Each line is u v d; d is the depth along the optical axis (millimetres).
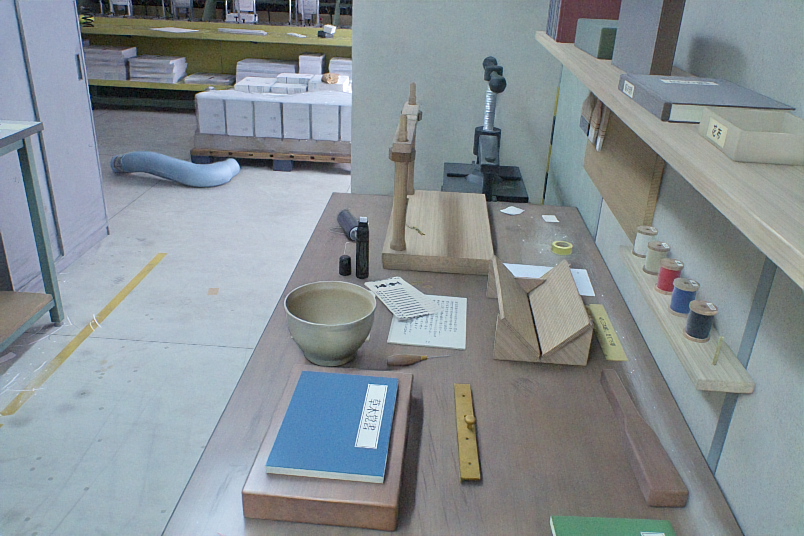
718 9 1091
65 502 1976
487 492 934
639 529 869
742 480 909
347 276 1542
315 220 4138
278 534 852
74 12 3303
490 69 2194
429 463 983
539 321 1325
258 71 6323
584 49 1411
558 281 1391
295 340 1185
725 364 926
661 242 1192
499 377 1193
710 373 904
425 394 1138
